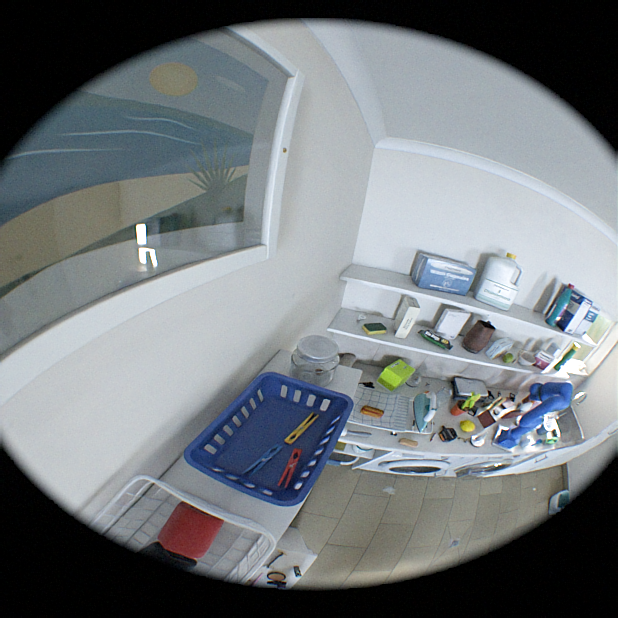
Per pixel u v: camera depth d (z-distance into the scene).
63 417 0.053
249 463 0.194
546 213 0.499
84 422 0.070
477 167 0.545
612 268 0.353
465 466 0.775
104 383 0.096
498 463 0.604
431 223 0.782
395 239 0.881
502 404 0.883
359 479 1.053
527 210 0.547
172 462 0.163
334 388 0.354
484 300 0.721
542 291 0.687
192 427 0.207
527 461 0.530
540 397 0.553
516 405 0.862
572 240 0.478
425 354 1.122
